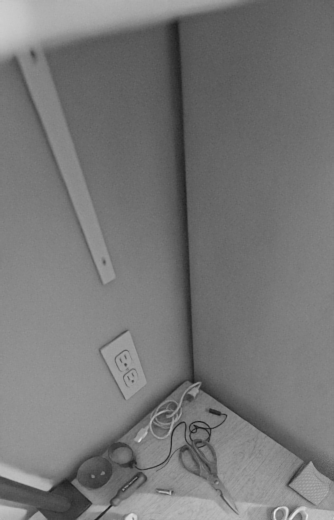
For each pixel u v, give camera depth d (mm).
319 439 415
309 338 289
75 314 265
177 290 359
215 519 413
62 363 291
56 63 154
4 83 145
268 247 244
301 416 402
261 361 369
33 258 207
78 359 304
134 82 187
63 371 298
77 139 183
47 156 177
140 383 426
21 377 264
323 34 141
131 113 197
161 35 182
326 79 151
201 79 187
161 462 451
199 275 326
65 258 225
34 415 307
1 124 153
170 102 212
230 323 353
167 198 262
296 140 178
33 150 170
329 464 450
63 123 170
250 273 277
